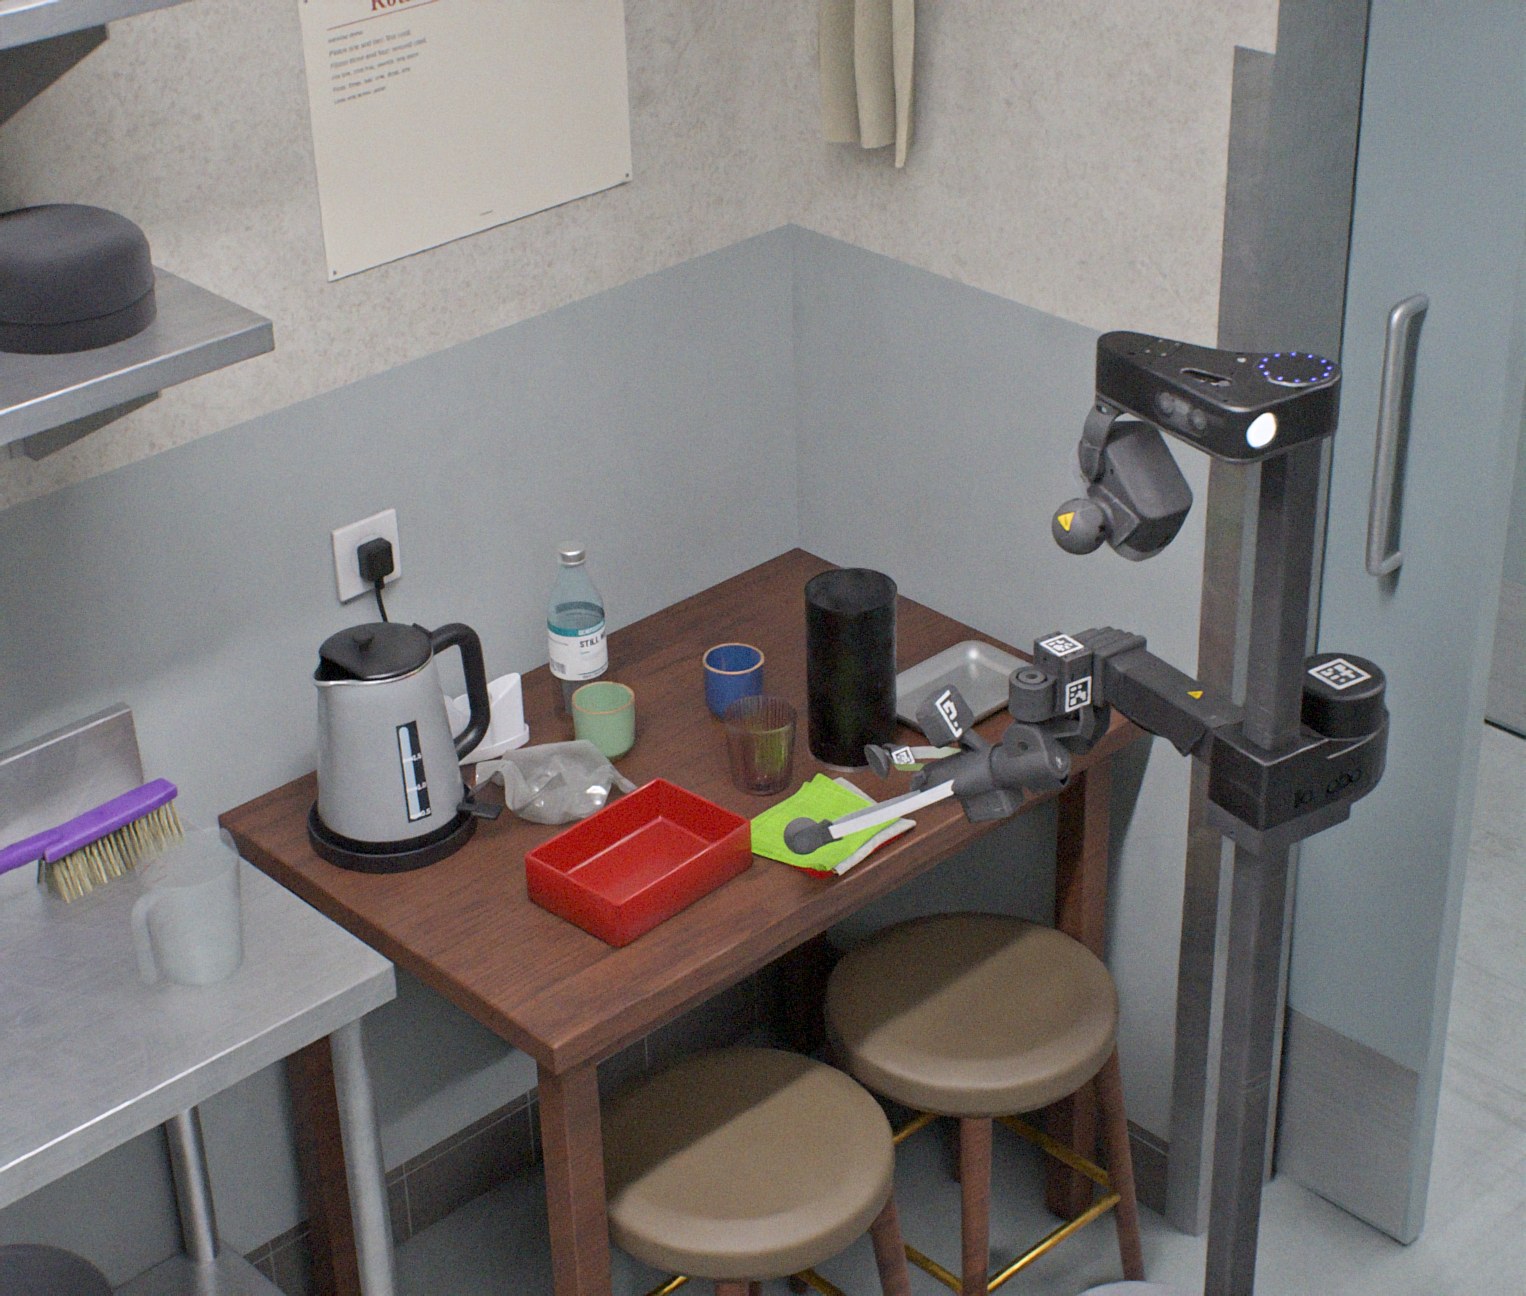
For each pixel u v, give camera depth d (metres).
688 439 3.305
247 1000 2.548
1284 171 2.759
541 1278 3.378
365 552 2.972
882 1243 2.950
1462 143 2.749
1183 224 2.844
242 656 2.938
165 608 2.845
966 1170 3.034
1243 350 2.843
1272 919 2.483
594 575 3.272
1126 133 2.857
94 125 2.593
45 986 2.576
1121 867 3.271
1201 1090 3.305
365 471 2.970
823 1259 2.804
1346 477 3.013
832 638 2.927
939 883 3.544
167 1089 2.447
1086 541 2.322
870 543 3.403
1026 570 3.209
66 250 2.364
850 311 3.277
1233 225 2.794
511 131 2.944
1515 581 4.317
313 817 2.915
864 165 3.169
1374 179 2.844
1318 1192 3.459
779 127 3.232
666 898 2.751
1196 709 2.524
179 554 2.834
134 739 2.843
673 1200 2.815
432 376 2.990
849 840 2.855
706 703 3.106
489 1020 2.666
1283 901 2.481
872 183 3.170
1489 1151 3.541
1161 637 3.083
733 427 3.353
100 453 2.724
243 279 2.772
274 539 2.914
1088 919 3.225
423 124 2.859
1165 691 2.554
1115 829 3.255
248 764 2.996
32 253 2.365
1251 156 2.745
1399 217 2.838
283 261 2.799
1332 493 3.036
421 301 2.943
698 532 3.373
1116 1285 3.108
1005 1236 3.423
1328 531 3.060
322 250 2.829
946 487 3.262
